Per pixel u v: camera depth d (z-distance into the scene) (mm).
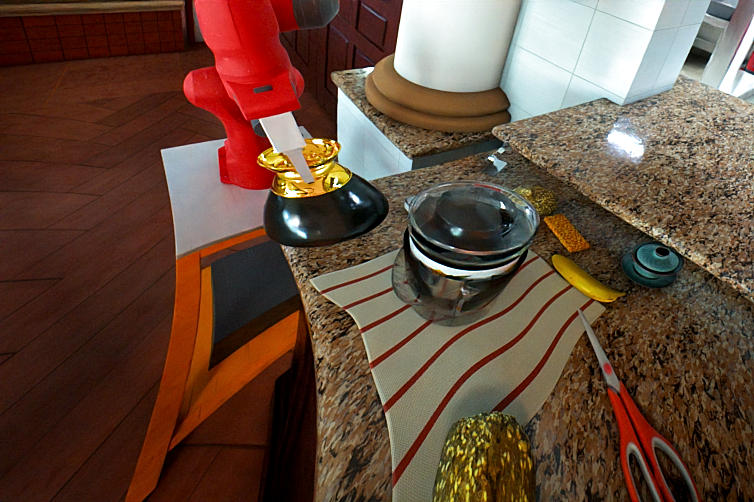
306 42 2600
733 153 797
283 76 470
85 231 1345
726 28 2974
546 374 524
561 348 555
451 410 481
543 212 865
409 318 564
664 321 619
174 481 948
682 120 924
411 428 467
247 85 445
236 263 1101
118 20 2408
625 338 584
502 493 425
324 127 2311
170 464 961
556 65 1099
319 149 662
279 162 616
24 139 1701
